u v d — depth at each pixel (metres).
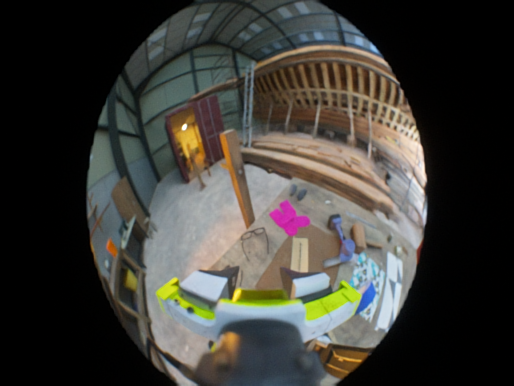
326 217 0.590
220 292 0.062
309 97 3.351
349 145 3.743
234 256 0.550
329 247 0.452
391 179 1.100
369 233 0.379
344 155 2.005
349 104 2.074
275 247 0.546
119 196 0.922
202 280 0.070
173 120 3.167
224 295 0.068
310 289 0.067
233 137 0.671
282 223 0.643
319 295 0.061
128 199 1.319
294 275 0.091
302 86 5.797
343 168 1.790
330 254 0.424
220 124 3.969
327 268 0.383
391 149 1.517
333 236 0.485
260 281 0.432
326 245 0.465
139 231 1.648
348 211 0.559
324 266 0.380
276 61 1.946
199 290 0.057
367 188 1.082
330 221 0.511
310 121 5.230
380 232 0.327
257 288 0.410
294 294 0.070
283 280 0.111
